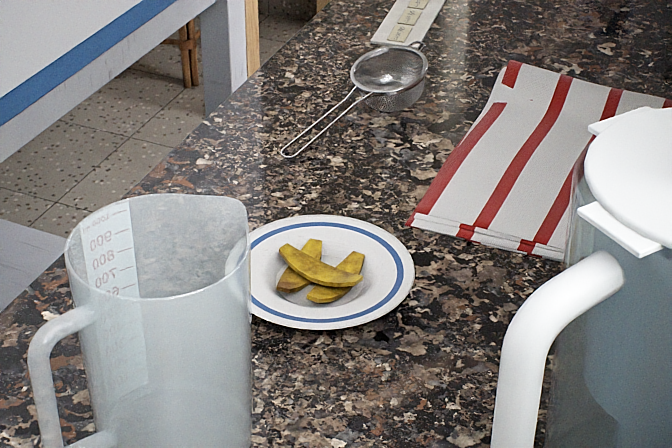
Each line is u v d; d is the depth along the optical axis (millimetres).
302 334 848
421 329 854
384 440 763
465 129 1087
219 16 1618
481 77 1171
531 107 1103
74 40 1273
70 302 875
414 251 931
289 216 969
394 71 1179
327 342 841
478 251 932
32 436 762
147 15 1405
